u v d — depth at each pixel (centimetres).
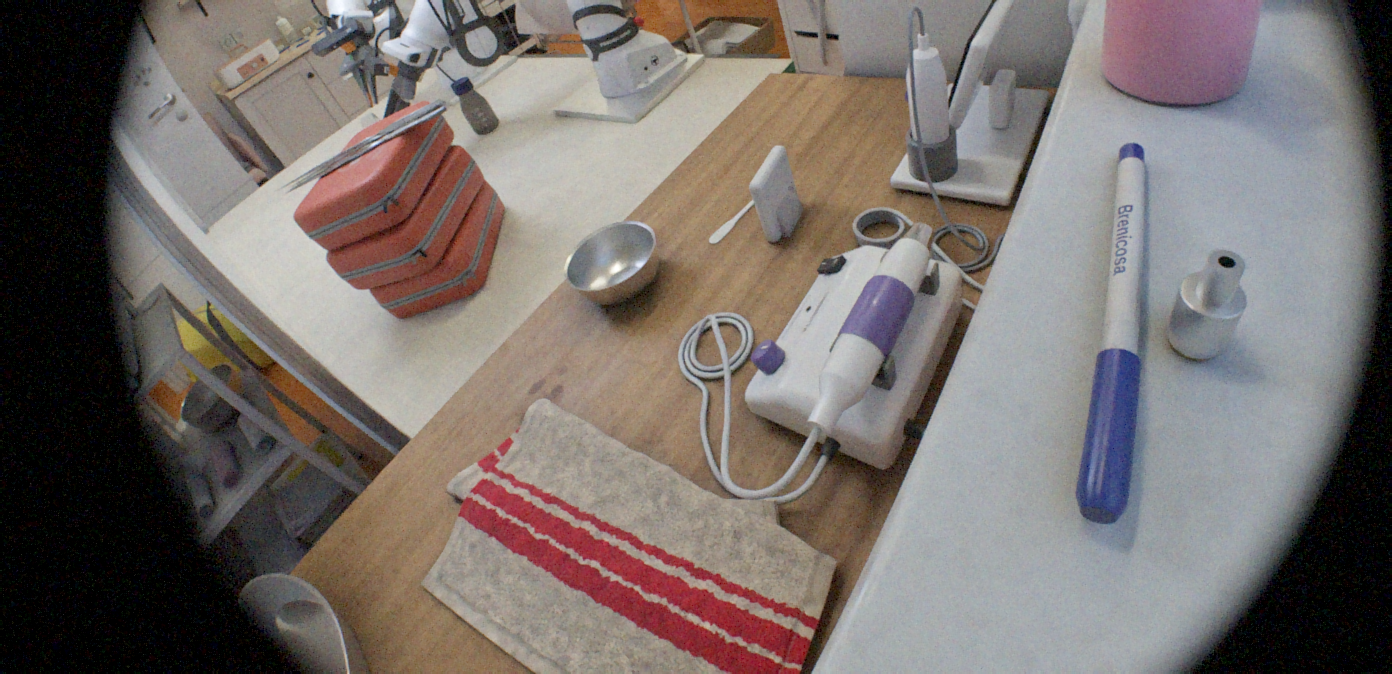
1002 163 54.7
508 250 94.8
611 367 50.9
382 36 134.3
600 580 34.8
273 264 118.1
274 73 272.4
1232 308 13.3
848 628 12.5
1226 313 13.3
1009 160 54.8
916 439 38.4
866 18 74.1
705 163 73.0
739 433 42.5
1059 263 18.7
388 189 74.2
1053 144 23.3
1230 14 19.5
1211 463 12.6
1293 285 15.2
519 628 34.6
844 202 59.6
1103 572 11.7
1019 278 18.7
